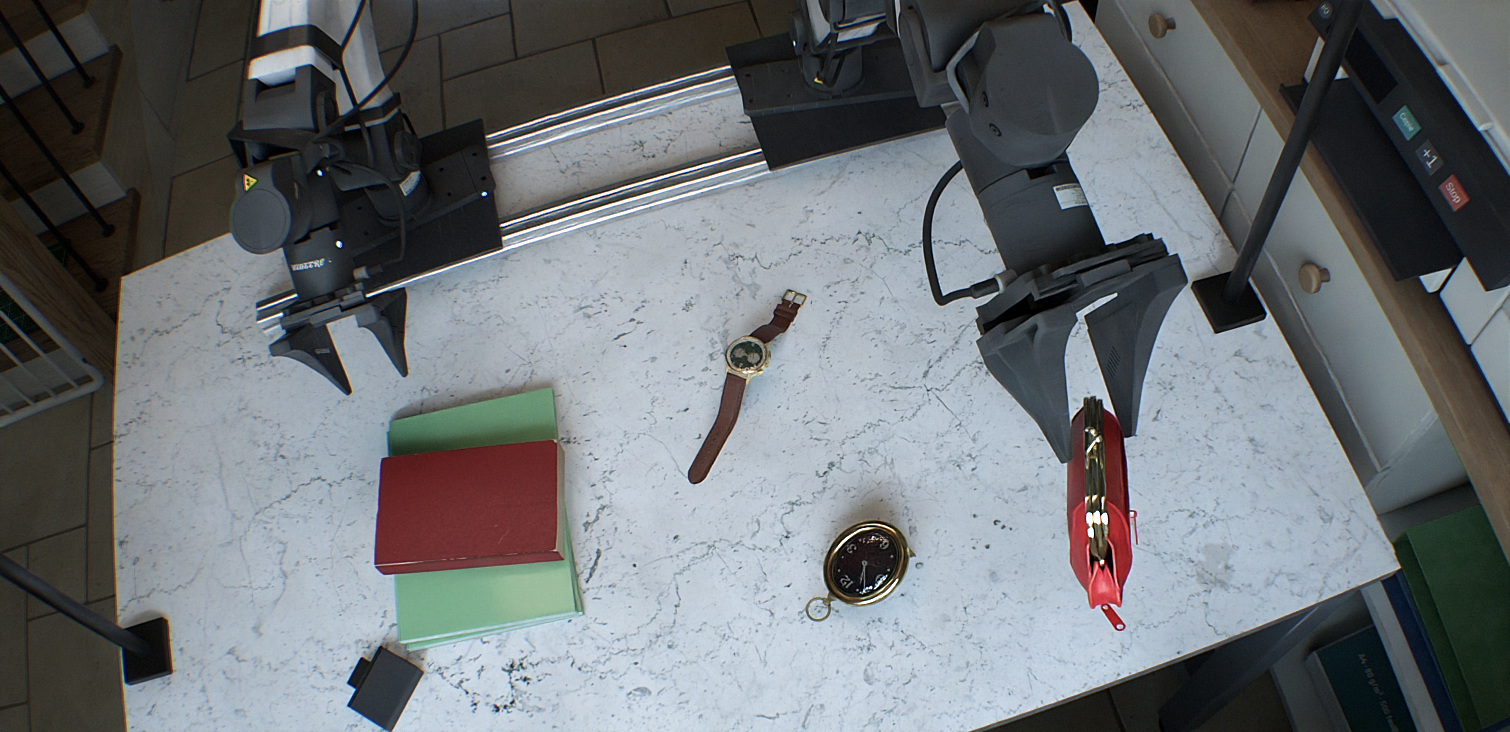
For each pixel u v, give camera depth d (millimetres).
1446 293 1000
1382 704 1512
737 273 1151
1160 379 1091
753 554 1019
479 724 951
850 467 1055
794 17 1087
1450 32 959
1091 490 620
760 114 1196
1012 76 544
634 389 1095
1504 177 910
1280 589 995
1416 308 1023
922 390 1089
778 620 992
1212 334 1113
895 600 999
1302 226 1186
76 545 1840
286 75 836
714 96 1252
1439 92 955
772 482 1050
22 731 1669
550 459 1014
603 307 1137
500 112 2266
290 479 1058
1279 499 1034
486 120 2258
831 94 1187
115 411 1098
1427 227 988
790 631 988
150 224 2093
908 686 965
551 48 2348
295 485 1055
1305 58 1171
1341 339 1171
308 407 1094
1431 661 1239
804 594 1002
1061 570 1008
